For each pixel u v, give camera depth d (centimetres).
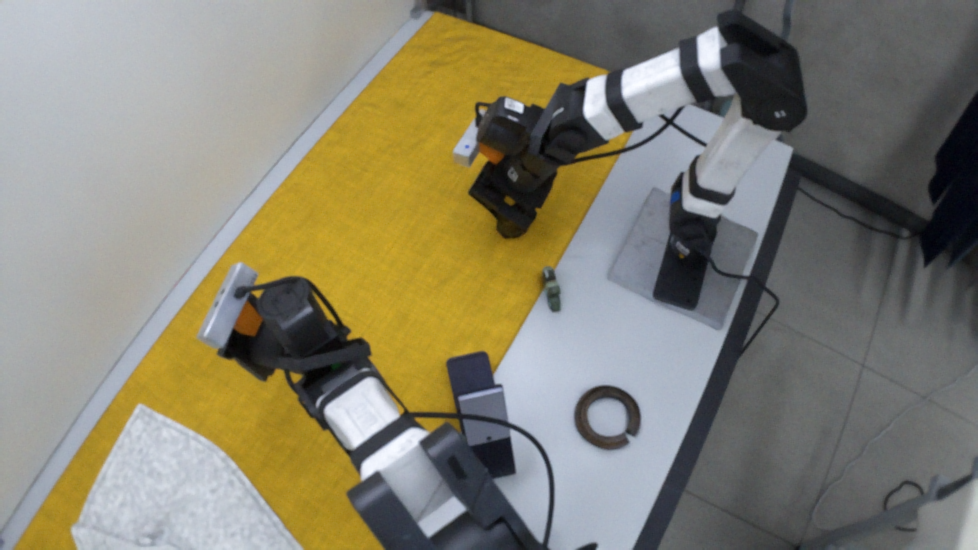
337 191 113.5
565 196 111.9
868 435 173.3
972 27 142.5
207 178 101.9
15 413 80.4
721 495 167.6
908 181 194.2
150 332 100.8
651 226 106.5
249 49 97.6
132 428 92.1
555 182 113.4
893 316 192.0
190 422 93.1
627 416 92.8
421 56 130.0
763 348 188.5
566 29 229.5
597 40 225.9
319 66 116.2
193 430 92.5
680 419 92.3
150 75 81.8
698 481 169.8
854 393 180.1
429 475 48.4
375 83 126.5
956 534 68.1
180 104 89.5
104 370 96.0
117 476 88.2
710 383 95.1
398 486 47.4
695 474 170.8
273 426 92.8
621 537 84.3
